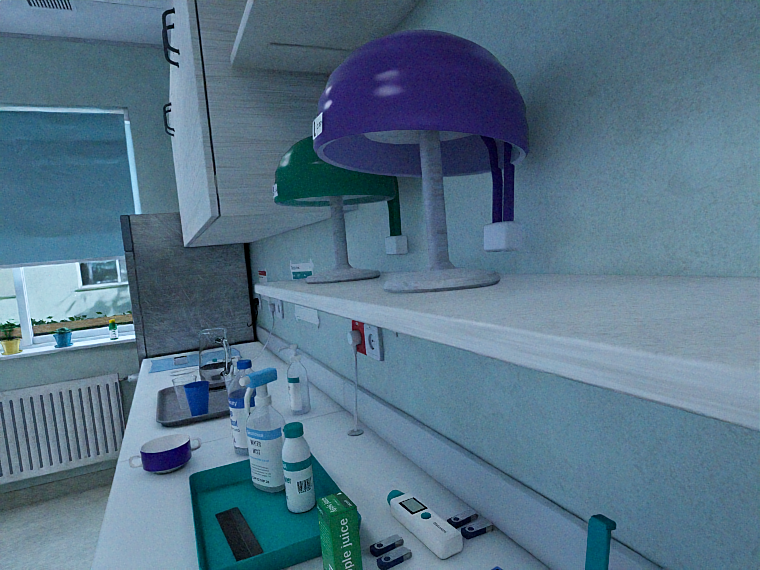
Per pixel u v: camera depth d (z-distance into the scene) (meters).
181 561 0.727
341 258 0.863
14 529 2.587
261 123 1.043
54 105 2.880
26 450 2.804
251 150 1.036
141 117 3.055
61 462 2.880
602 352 0.210
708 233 0.422
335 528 0.614
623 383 0.202
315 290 0.675
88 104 2.933
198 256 2.553
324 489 0.893
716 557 0.447
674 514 0.482
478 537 0.721
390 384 1.098
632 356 0.196
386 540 0.718
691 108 0.422
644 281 0.428
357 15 0.823
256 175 1.043
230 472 0.967
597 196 0.524
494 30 0.644
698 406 0.173
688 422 0.458
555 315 0.292
